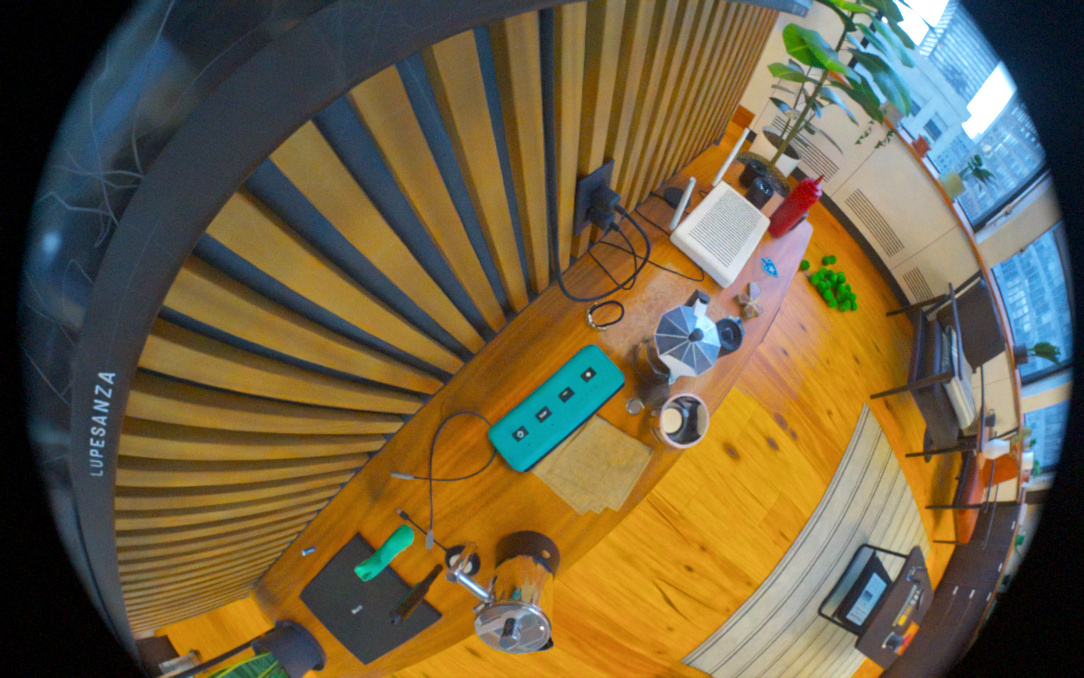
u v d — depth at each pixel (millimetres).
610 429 449
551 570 327
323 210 132
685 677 606
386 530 408
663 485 908
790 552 759
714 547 820
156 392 75
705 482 901
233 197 80
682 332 357
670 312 372
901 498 710
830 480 840
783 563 747
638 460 436
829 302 1052
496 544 405
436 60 112
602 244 551
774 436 929
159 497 78
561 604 785
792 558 747
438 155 189
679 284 525
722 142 1391
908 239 802
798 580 705
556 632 743
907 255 856
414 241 238
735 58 337
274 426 198
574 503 422
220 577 193
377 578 363
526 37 132
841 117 772
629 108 276
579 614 768
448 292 339
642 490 425
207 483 137
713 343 357
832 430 908
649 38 205
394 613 230
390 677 614
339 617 323
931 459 730
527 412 386
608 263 539
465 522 416
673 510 879
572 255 546
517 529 413
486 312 411
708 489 892
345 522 408
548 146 156
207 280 89
